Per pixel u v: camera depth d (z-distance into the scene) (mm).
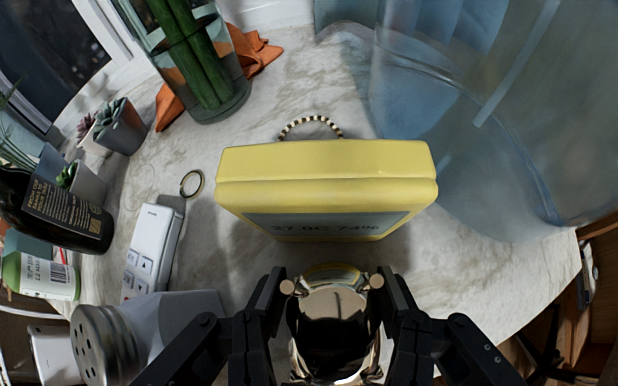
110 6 148
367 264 121
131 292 103
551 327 293
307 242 131
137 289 102
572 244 89
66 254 142
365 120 169
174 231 134
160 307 64
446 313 100
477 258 111
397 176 54
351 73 201
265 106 190
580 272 301
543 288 85
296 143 61
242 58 193
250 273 125
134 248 118
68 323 401
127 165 187
